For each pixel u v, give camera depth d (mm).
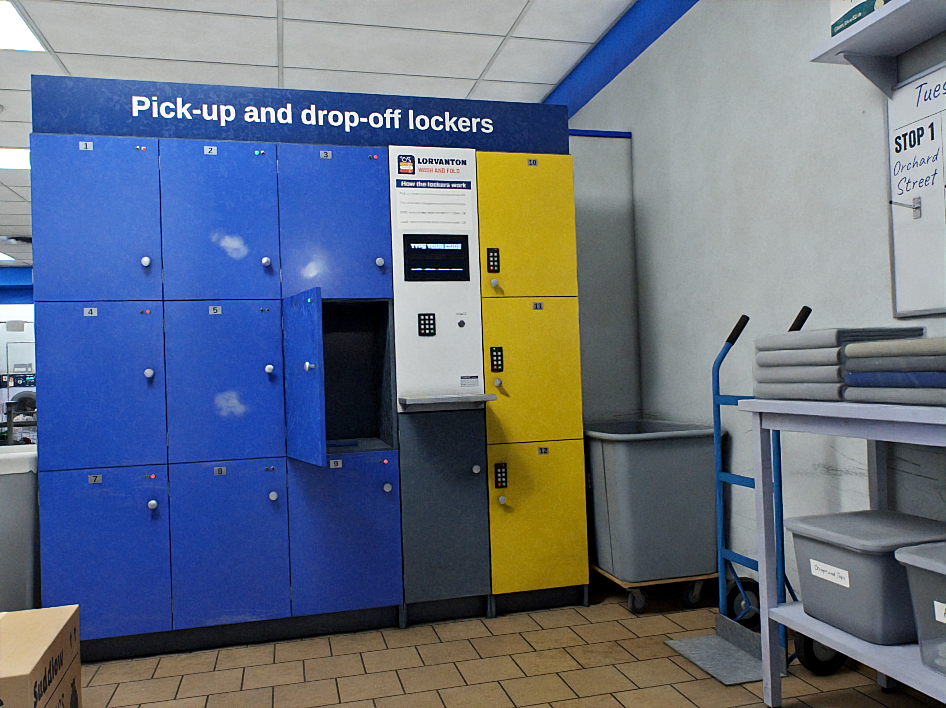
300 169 2894
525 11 3833
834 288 2486
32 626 1468
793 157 2663
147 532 2727
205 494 2779
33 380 11316
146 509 2728
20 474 2888
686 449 3004
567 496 3130
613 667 2511
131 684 2513
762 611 2164
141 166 2753
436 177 3027
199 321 2789
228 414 2806
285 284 2869
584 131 3804
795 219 2663
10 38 3922
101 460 2695
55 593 2648
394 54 4299
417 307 2995
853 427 1806
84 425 2684
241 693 2409
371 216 2957
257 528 2822
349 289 2929
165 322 2760
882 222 2280
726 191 3067
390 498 2948
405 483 2965
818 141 2538
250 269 2839
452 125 3088
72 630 1543
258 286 2845
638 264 3840
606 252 3830
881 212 2282
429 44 4185
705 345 3255
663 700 2249
